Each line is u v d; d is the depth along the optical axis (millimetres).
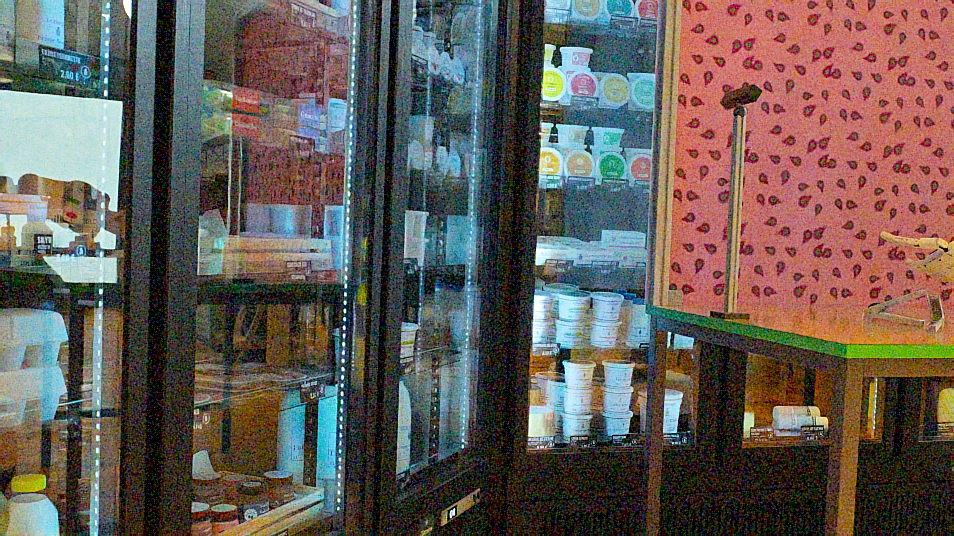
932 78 2344
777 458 2606
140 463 1182
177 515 1253
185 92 1224
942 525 2797
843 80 2272
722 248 2203
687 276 2181
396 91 1774
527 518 2416
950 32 2353
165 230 1210
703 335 1902
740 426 2567
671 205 2117
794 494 2635
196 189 1255
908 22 2316
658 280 2118
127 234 1148
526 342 2378
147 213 1171
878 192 2316
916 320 1825
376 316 1747
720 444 2599
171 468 1237
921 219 2356
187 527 1273
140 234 1161
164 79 1236
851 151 2288
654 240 2117
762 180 2224
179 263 1231
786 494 2635
